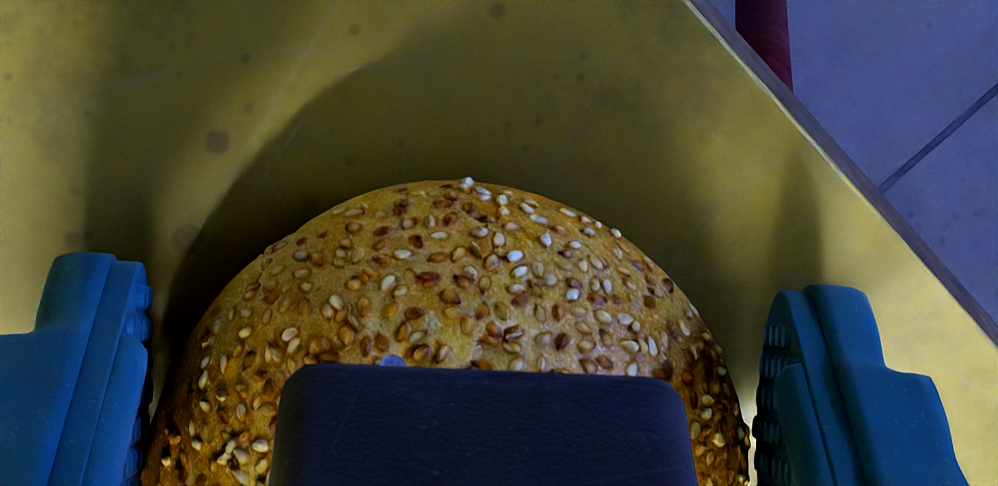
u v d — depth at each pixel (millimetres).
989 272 1087
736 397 290
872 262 300
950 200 1076
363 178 294
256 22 288
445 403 186
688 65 292
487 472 177
